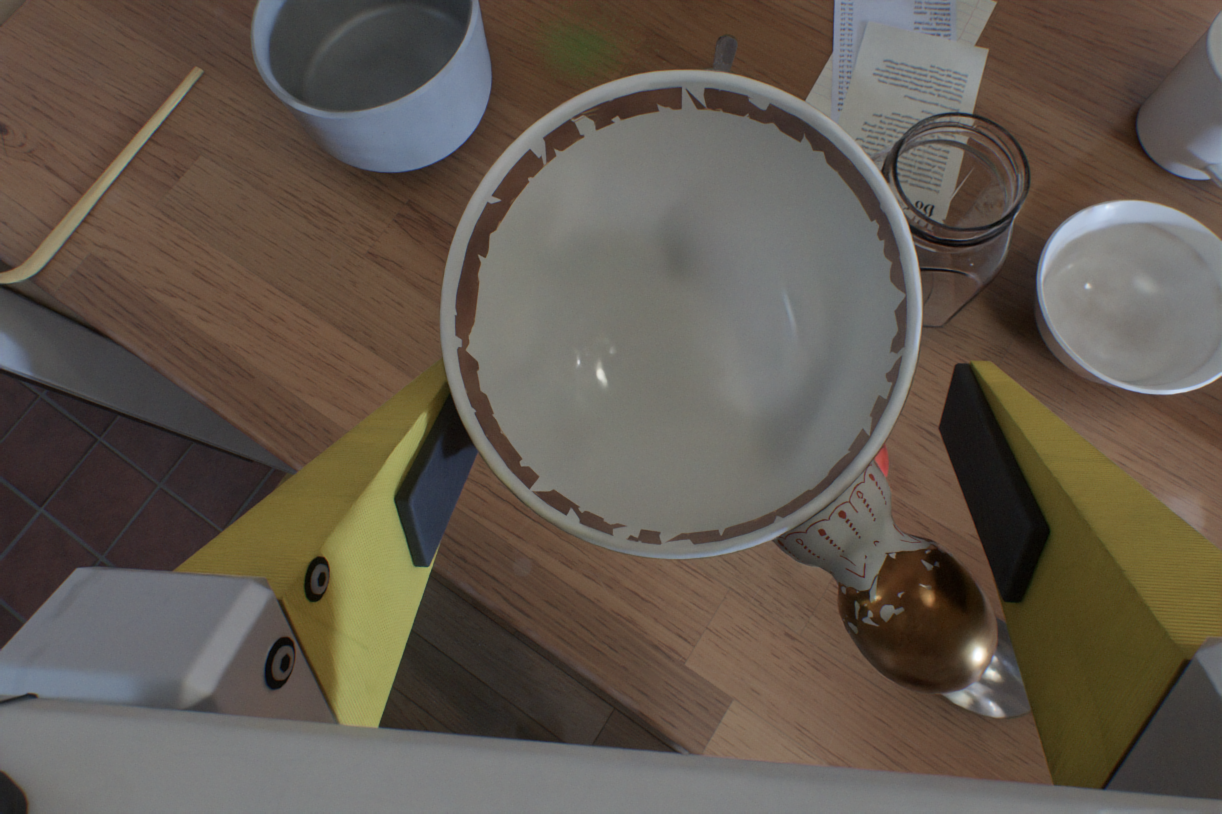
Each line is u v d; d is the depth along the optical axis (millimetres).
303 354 430
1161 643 57
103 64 488
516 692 1245
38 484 1368
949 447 103
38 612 57
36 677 53
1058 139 450
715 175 109
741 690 375
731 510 101
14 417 1404
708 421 118
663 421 119
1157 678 57
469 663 1260
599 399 119
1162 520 69
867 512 88
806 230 108
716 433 117
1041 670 77
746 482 108
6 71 489
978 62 464
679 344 120
